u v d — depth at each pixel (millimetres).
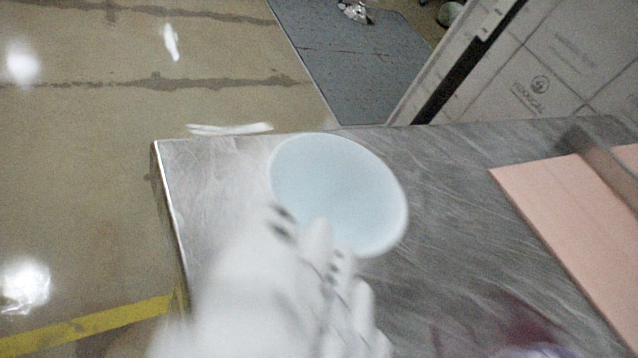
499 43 1062
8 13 1416
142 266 1016
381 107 1978
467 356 235
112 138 1238
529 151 442
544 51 962
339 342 124
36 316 859
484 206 340
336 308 133
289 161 215
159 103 1413
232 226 231
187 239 215
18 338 822
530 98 1006
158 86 1467
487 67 1102
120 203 1106
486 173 377
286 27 2143
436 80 1267
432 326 239
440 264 275
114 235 1040
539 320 277
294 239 57
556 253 331
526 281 298
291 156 215
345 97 1912
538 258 322
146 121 1336
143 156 1238
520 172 397
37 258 934
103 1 1674
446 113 1247
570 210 386
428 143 372
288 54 1969
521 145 444
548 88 964
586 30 878
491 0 1067
